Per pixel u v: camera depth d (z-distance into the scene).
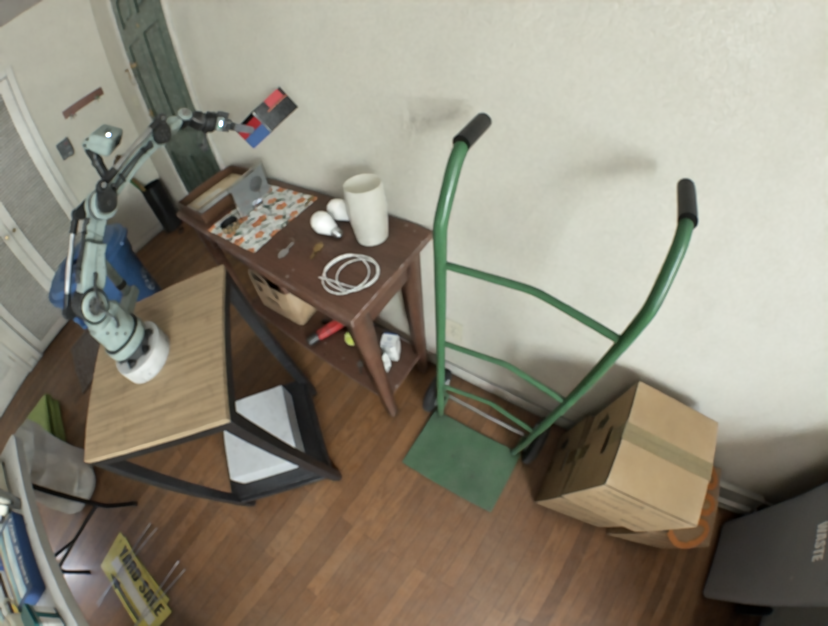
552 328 0.852
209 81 0.870
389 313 1.359
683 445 0.580
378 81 0.593
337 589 0.842
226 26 0.638
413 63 0.524
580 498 0.716
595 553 0.861
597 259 0.618
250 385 1.402
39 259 1.334
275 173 1.074
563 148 0.499
